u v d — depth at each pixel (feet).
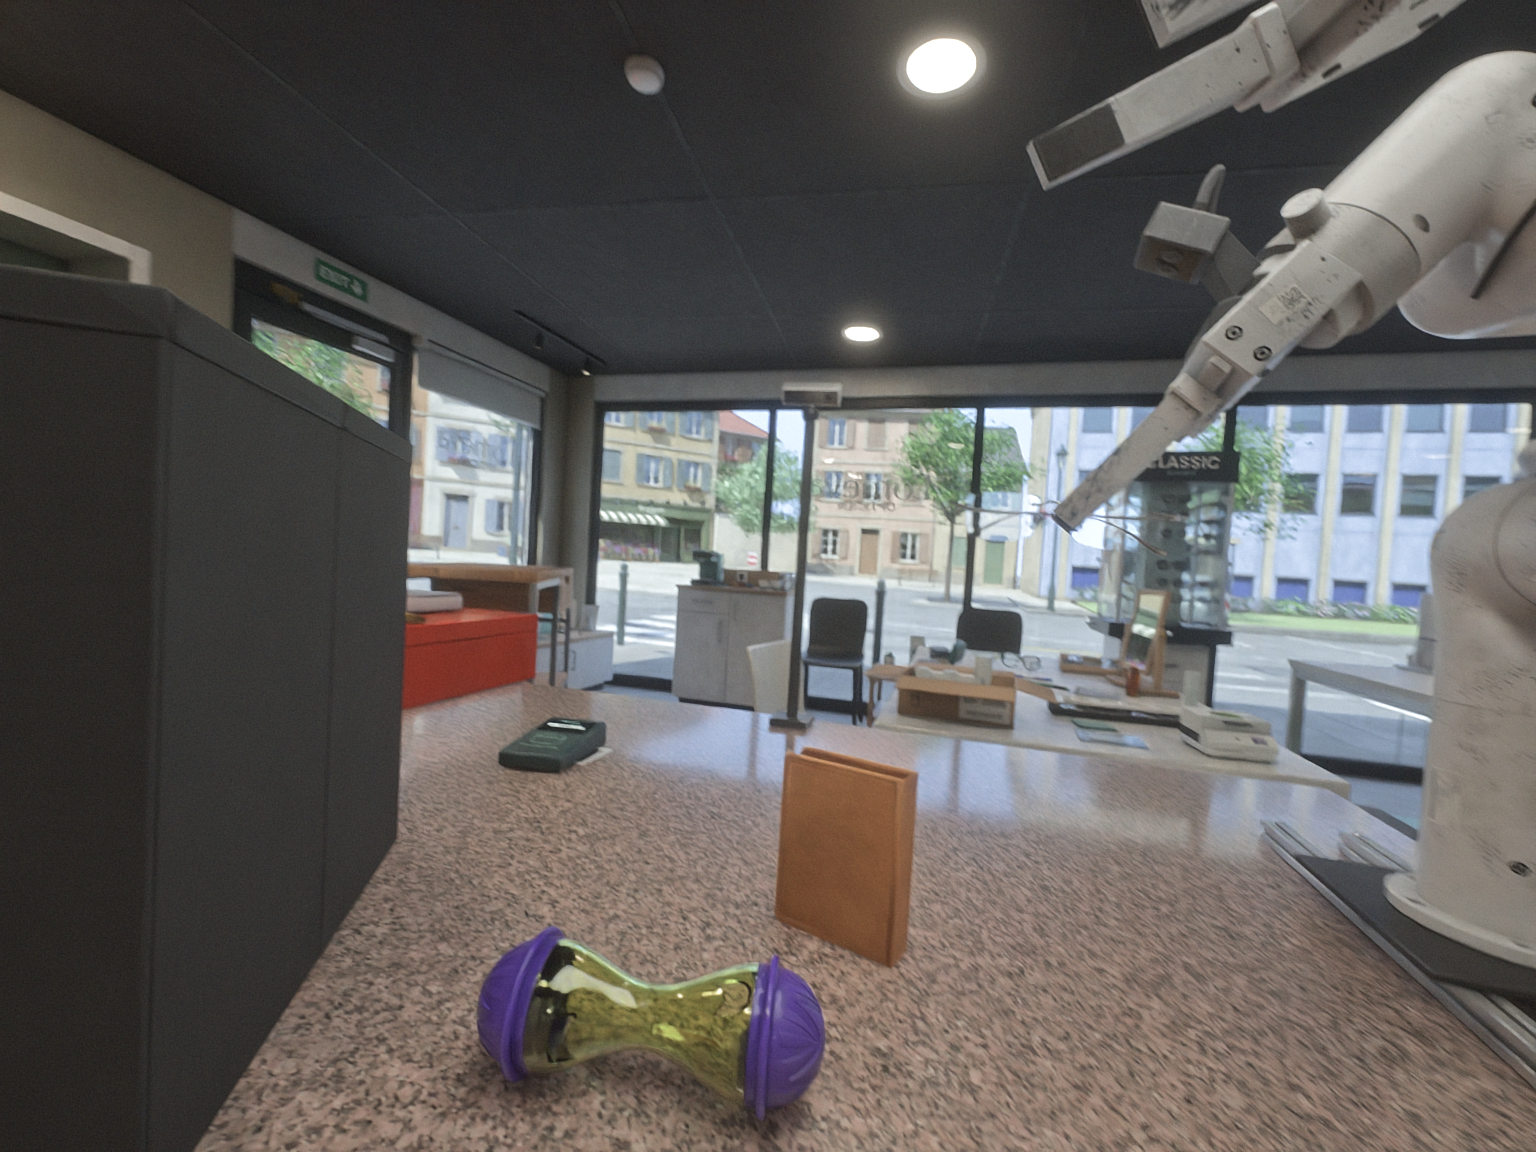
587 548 17.426
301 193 8.971
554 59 6.250
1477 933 1.388
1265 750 3.869
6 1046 0.703
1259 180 7.445
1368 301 1.197
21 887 0.699
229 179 8.724
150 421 0.711
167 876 0.768
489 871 1.640
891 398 15.203
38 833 0.701
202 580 0.810
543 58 6.246
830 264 10.138
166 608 0.741
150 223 8.510
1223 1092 1.060
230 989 0.927
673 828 1.967
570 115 7.038
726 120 6.969
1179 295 10.490
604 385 17.169
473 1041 1.074
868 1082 1.037
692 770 2.518
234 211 9.450
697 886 1.627
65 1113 0.720
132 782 0.722
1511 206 1.118
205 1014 0.866
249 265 9.827
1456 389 12.232
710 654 14.632
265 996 1.038
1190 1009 1.265
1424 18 0.833
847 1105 0.990
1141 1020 1.224
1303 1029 1.226
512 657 5.012
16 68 6.820
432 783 2.219
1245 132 6.682
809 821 1.447
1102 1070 1.093
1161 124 0.840
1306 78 0.851
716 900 1.565
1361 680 7.092
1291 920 1.634
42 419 0.685
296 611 1.081
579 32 5.908
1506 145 1.101
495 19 5.818
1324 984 1.373
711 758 2.685
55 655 0.698
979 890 1.693
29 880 0.701
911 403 15.075
